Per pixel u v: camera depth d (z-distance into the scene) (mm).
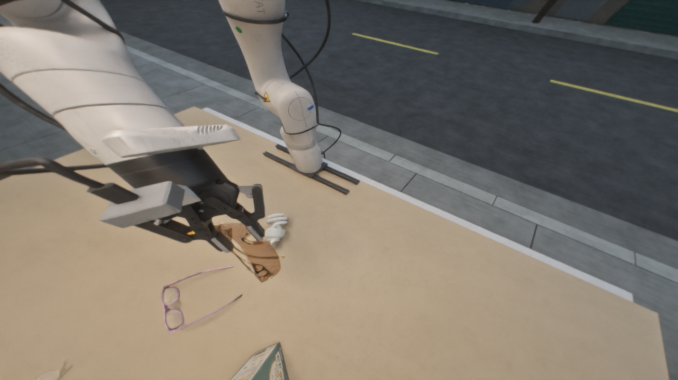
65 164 619
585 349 392
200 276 441
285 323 395
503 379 359
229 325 389
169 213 123
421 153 1720
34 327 374
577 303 443
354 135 1830
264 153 664
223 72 2488
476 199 1436
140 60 2585
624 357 387
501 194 1478
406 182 1505
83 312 391
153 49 2827
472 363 371
